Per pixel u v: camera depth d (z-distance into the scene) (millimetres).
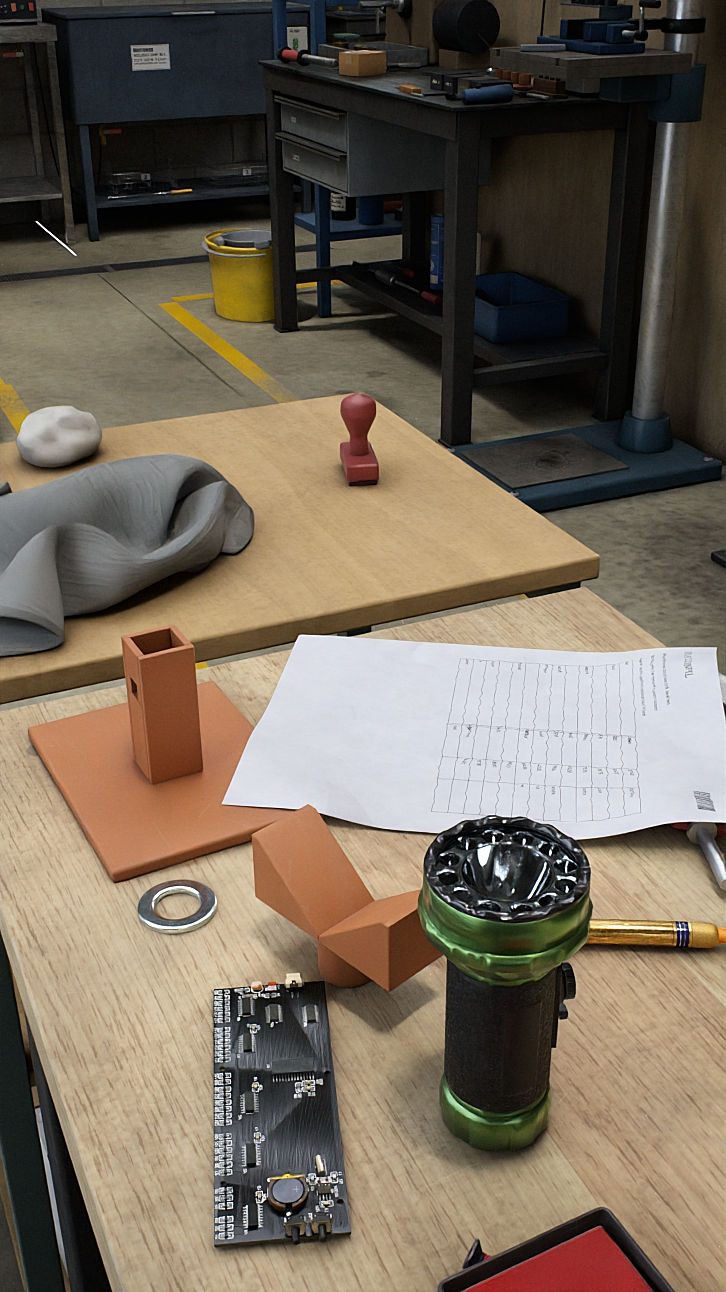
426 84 3744
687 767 777
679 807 718
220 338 4705
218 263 4846
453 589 996
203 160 6775
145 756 751
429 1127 549
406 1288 484
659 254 3325
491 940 474
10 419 3952
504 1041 507
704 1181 524
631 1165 531
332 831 727
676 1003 611
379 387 4203
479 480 1181
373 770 777
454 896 480
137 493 1036
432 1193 520
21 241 6160
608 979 625
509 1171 529
